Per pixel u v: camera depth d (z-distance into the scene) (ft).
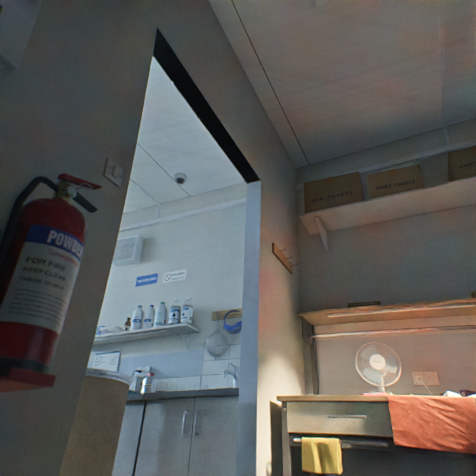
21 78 3.554
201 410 7.428
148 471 7.385
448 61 8.594
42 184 3.505
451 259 8.633
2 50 2.892
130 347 11.257
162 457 7.378
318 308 9.363
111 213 4.178
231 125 7.598
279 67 8.716
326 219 9.611
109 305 12.325
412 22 7.905
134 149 4.733
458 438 5.660
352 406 6.369
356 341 8.685
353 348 8.649
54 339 2.693
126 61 4.938
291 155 11.063
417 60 8.562
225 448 6.953
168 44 5.969
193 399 7.591
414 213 9.271
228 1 7.620
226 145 7.694
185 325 9.978
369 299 8.959
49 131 3.686
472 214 8.876
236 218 11.682
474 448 5.557
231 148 7.760
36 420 3.126
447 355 7.906
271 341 7.499
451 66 8.691
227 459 6.865
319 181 9.904
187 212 12.563
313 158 11.145
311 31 8.041
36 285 2.653
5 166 3.246
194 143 10.799
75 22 4.290
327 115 9.807
